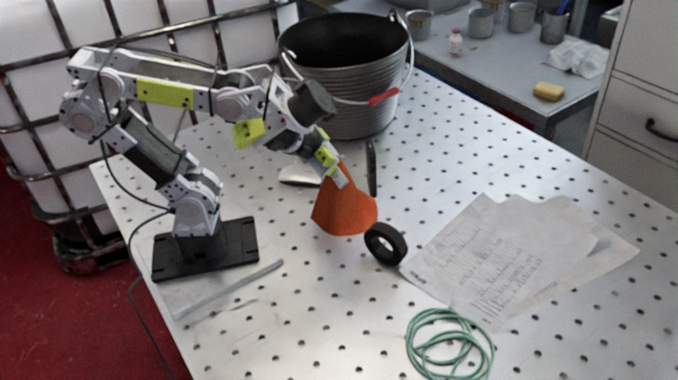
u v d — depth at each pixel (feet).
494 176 3.953
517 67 5.952
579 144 8.867
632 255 3.239
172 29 5.813
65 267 7.206
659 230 3.425
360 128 4.327
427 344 2.855
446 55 6.284
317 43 4.738
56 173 6.201
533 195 3.764
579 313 2.979
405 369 2.784
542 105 5.316
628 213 3.564
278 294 3.225
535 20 12.789
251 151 4.401
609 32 6.474
